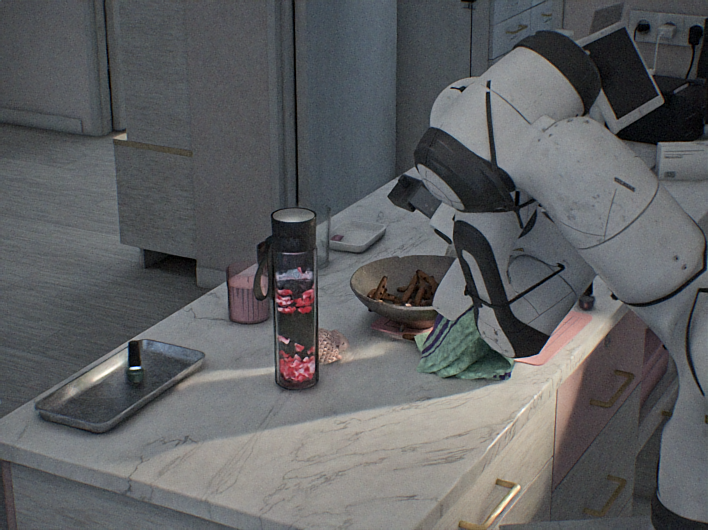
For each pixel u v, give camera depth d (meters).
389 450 1.918
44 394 2.081
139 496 1.854
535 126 1.454
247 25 4.424
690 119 3.211
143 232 4.923
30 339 4.448
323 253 2.611
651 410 2.864
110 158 6.233
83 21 6.379
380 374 2.136
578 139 1.405
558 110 1.470
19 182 5.925
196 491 1.820
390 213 2.815
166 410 2.031
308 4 4.441
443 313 2.020
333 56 4.702
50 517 1.973
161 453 1.914
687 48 3.788
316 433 1.964
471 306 2.092
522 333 1.790
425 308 2.186
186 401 2.057
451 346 2.114
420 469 1.869
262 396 2.070
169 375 2.135
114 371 2.147
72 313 4.637
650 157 3.153
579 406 2.340
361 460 1.893
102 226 5.415
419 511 1.772
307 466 1.879
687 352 1.456
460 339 2.097
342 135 4.877
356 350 2.216
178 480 1.847
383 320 2.318
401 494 1.810
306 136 4.583
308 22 4.459
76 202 5.680
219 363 2.175
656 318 1.529
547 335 1.818
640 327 2.596
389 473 1.860
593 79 1.485
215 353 2.209
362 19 4.923
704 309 1.485
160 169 4.798
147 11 4.613
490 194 1.460
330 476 1.854
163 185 4.814
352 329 2.291
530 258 1.825
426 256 2.383
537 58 1.475
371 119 5.143
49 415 1.989
